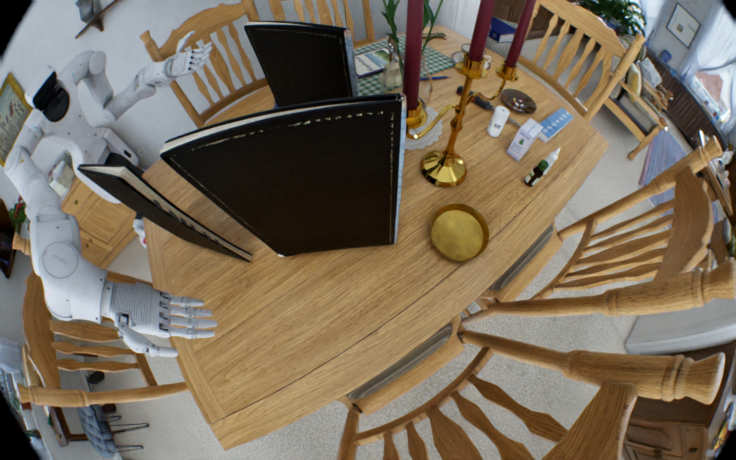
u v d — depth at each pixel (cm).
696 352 35.9
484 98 39.0
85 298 15.0
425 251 47.1
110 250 120.7
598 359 19.3
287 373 38.6
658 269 22.1
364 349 40.3
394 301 43.6
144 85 49.0
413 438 35.9
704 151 17.7
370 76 70.0
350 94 32.7
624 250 37.2
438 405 44.0
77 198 76.9
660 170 143.0
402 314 42.6
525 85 68.7
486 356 47.7
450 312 42.2
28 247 17.4
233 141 18.4
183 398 92.3
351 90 31.8
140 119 115.2
